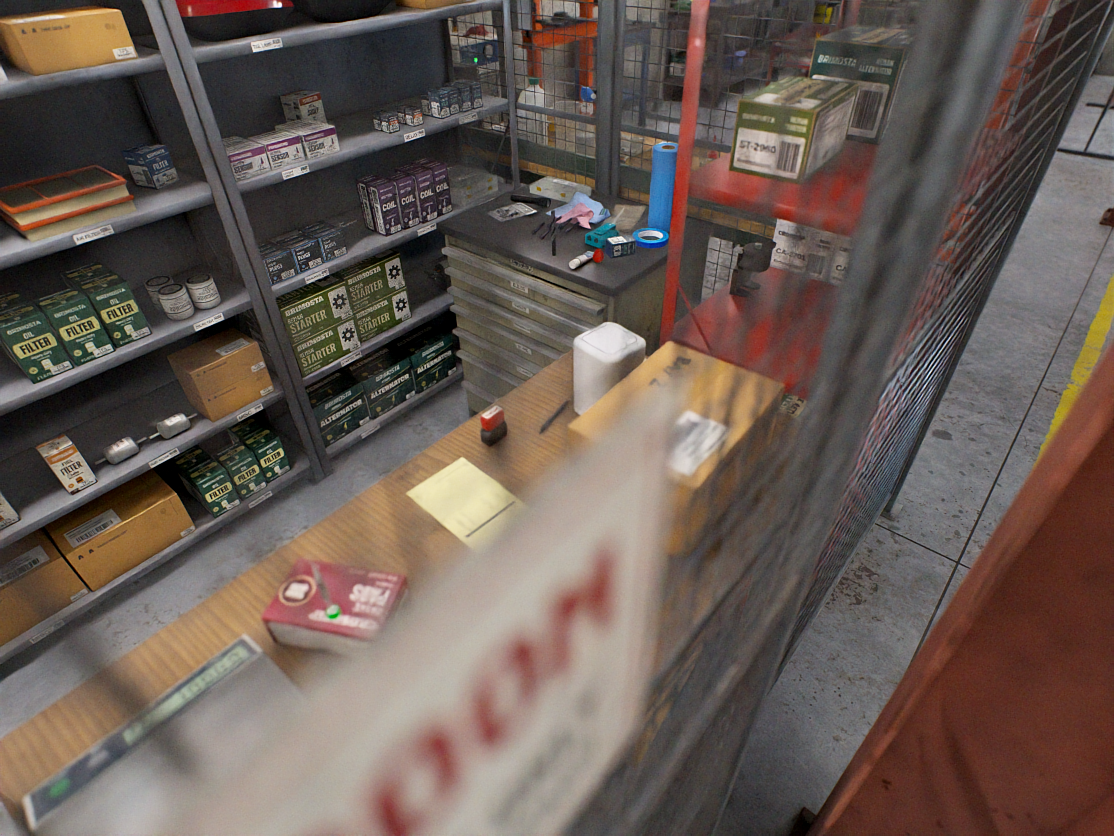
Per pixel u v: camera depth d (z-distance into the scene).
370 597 0.163
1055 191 4.750
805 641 1.984
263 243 0.101
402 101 0.179
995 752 0.949
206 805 0.137
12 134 1.727
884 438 1.445
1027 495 0.723
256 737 0.143
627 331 1.347
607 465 0.221
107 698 0.116
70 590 2.006
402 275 2.516
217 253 0.097
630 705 0.380
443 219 2.509
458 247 2.347
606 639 0.296
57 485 1.923
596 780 0.391
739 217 0.232
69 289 1.749
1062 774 0.890
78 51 1.493
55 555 1.948
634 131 2.291
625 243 2.025
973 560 2.206
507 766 0.264
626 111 0.157
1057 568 0.749
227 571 2.235
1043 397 2.885
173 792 0.134
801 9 0.215
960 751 0.993
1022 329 3.319
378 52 2.421
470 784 0.242
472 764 0.236
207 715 0.840
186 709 0.868
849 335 0.451
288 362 0.117
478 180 0.135
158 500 2.116
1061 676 0.816
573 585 0.240
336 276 2.338
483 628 0.199
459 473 1.295
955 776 1.028
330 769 0.166
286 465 2.452
